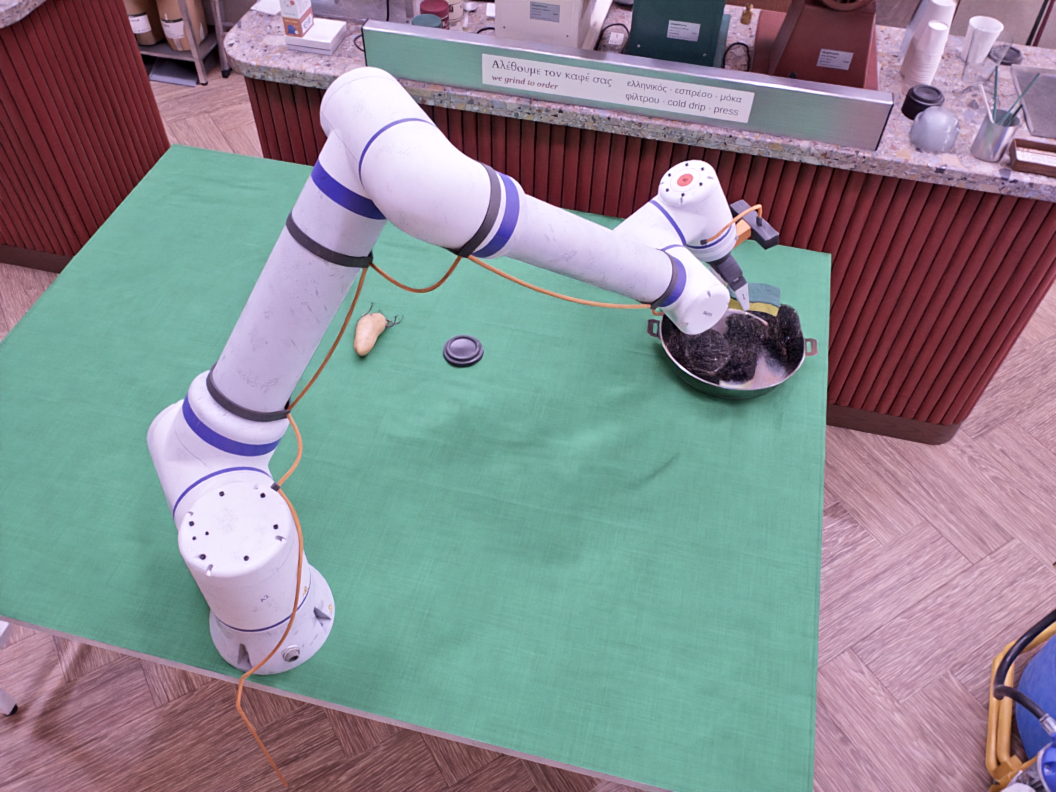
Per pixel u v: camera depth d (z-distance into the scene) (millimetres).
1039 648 2225
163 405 1752
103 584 1497
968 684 2161
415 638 1445
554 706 1377
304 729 2064
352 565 1530
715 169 2116
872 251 2182
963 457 2611
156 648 1426
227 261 2029
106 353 1839
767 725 1363
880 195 2058
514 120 2142
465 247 1094
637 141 2105
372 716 1376
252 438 1311
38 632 2207
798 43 1943
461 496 1626
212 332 1883
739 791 1299
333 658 1421
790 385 1815
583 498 1628
